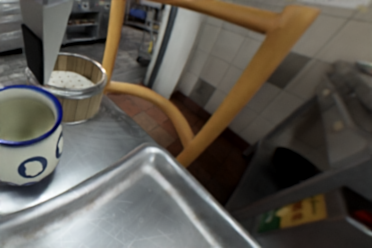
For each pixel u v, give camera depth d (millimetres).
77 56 281
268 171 353
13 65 2249
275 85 417
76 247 114
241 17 263
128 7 3358
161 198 125
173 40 1077
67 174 178
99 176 147
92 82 272
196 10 457
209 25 781
